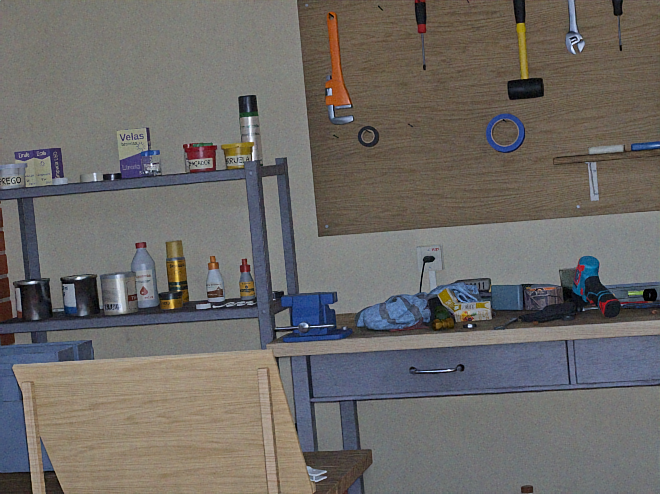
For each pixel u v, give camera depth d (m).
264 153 4.878
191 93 4.918
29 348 2.969
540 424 4.745
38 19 5.017
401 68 4.740
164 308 4.735
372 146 4.753
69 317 4.777
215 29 4.883
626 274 4.649
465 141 4.712
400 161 4.764
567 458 4.734
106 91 4.983
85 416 2.620
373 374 4.244
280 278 4.899
